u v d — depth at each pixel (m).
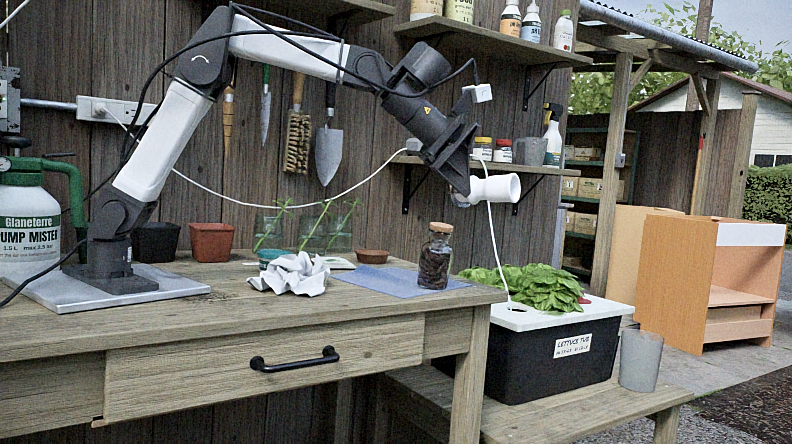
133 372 0.740
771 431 2.651
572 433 1.292
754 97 5.085
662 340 3.963
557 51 1.732
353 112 1.559
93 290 0.854
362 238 1.629
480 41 1.623
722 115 5.300
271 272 1.037
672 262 3.903
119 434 1.307
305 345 0.885
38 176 0.965
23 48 1.111
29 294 0.830
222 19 0.850
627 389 1.590
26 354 0.660
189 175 1.324
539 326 1.385
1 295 0.842
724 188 5.286
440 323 1.075
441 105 1.737
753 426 2.690
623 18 3.835
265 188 1.437
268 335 0.846
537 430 1.292
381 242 1.670
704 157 5.283
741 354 3.841
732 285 4.293
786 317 5.093
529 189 1.933
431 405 1.410
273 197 1.453
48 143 1.154
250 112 1.389
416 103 0.911
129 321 0.762
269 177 1.440
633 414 1.435
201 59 0.854
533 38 1.796
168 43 1.262
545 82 2.001
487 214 1.913
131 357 0.736
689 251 3.792
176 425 1.382
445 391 1.475
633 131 5.858
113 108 1.187
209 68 0.856
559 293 1.508
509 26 1.731
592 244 6.206
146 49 1.237
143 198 0.882
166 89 1.271
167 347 0.761
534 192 2.041
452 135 0.952
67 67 1.157
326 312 0.890
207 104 0.903
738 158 5.178
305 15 1.441
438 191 1.773
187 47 0.826
